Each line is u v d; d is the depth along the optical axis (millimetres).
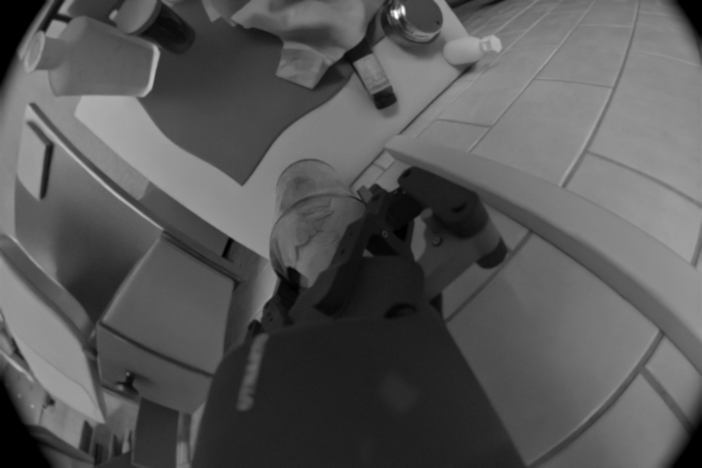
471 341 108
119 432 630
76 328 136
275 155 270
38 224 139
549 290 90
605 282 68
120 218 242
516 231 122
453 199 61
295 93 239
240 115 230
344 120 276
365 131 292
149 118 183
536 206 95
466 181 145
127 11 57
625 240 53
